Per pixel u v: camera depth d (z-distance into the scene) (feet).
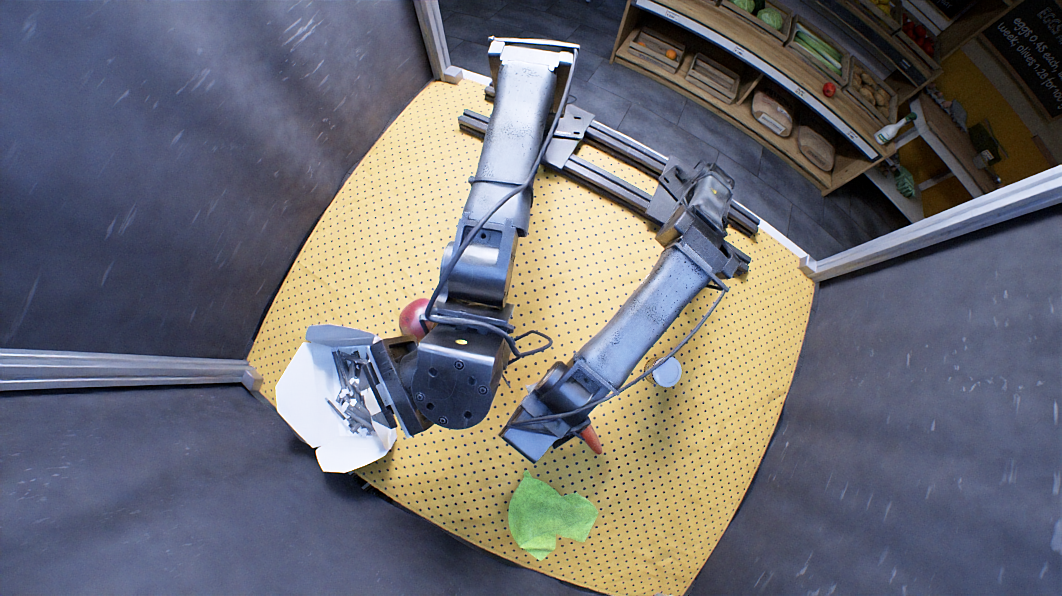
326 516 1.338
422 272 2.177
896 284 1.434
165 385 1.173
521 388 2.044
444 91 2.531
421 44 2.156
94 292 0.729
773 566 1.261
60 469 0.404
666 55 5.393
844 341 1.746
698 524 1.855
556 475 1.927
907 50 2.628
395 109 2.444
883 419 1.150
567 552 1.798
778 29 3.561
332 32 1.395
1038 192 0.517
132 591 0.343
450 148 2.396
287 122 1.514
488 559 1.735
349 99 1.867
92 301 0.726
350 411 1.765
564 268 2.225
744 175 5.329
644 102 5.555
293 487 1.321
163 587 0.420
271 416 1.806
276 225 1.849
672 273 1.065
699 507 1.887
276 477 1.290
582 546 1.811
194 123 0.945
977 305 0.804
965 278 0.915
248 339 1.966
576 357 1.122
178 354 1.318
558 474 1.929
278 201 1.767
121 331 0.905
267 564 0.800
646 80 5.709
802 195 5.355
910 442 0.932
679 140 5.394
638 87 5.643
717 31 3.894
